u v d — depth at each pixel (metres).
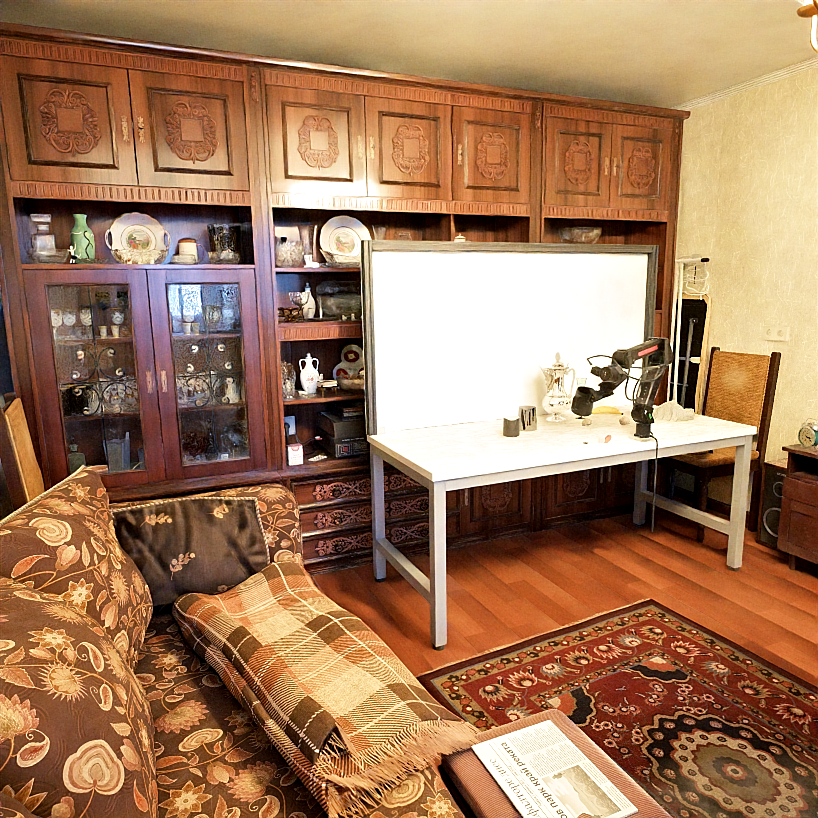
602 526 3.723
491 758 1.371
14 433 2.127
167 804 1.203
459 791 1.344
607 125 3.466
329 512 3.106
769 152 3.420
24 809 0.793
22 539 1.435
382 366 2.938
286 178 2.830
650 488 3.769
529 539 3.547
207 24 2.632
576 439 2.790
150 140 2.593
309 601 1.885
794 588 2.927
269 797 1.216
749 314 3.620
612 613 2.711
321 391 3.290
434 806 1.192
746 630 2.577
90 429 3.002
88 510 1.769
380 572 3.042
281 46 2.879
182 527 1.910
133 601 1.662
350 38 2.801
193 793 1.229
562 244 3.176
